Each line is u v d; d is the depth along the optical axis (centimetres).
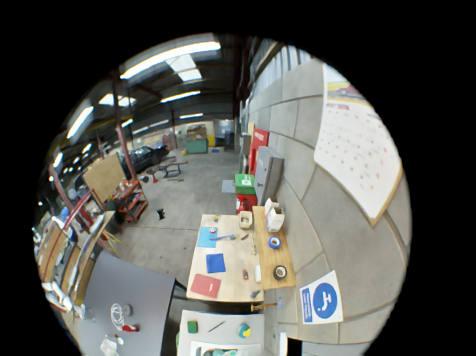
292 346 27.6
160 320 63.2
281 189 61.1
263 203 77.4
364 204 11.5
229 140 596.4
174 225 245.0
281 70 29.7
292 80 17.4
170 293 79.7
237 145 585.8
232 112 582.2
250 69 98.7
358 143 8.4
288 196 52.9
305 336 21.3
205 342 53.1
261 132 82.7
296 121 32.2
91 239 121.4
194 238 222.6
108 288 70.9
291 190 49.5
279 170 58.0
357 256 13.3
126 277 83.4
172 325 118.7
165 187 358.1
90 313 42.2
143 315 63.1
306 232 37.5
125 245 206.9
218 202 293.1
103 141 571.0
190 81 287.0
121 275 83.8
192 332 56.0
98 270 80.9
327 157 21.5
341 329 9.4
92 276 73.4
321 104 13.4
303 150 33.9
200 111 584.9
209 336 56.6
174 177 405.4
